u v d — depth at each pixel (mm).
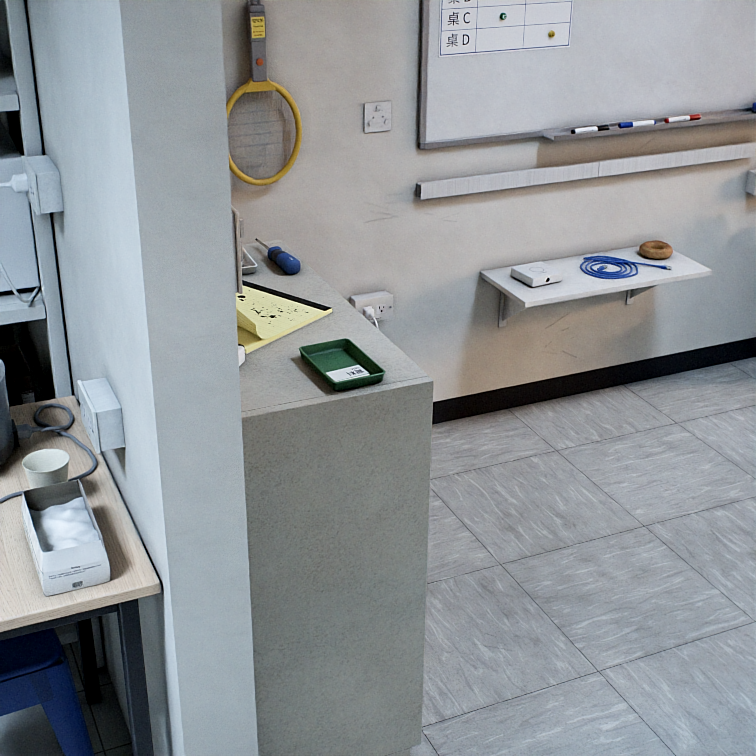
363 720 2228
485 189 3355
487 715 2484
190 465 1599
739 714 2493
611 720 2473
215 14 1360
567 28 3263
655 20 3374
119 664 2383
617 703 2521
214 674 1770
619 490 3314
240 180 3061
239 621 1747
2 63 2261
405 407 1961
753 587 2903
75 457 2036
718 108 3600
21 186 2013
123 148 1431
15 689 1924
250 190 3085
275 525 1951
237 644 1764
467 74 3195
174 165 1415
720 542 3081
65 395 2287
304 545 1994
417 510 2066
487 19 3150
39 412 2179
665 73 3464
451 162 3302
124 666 1798
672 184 3664
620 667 2627
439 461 3453
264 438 1870
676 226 3741
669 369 3988
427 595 2862
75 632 2526
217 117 1412
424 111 3183
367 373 1971
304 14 2949
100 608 1729
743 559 3012
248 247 2551
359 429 1941
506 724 2460
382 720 2249
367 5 3008
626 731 2444
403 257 3366
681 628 2755
